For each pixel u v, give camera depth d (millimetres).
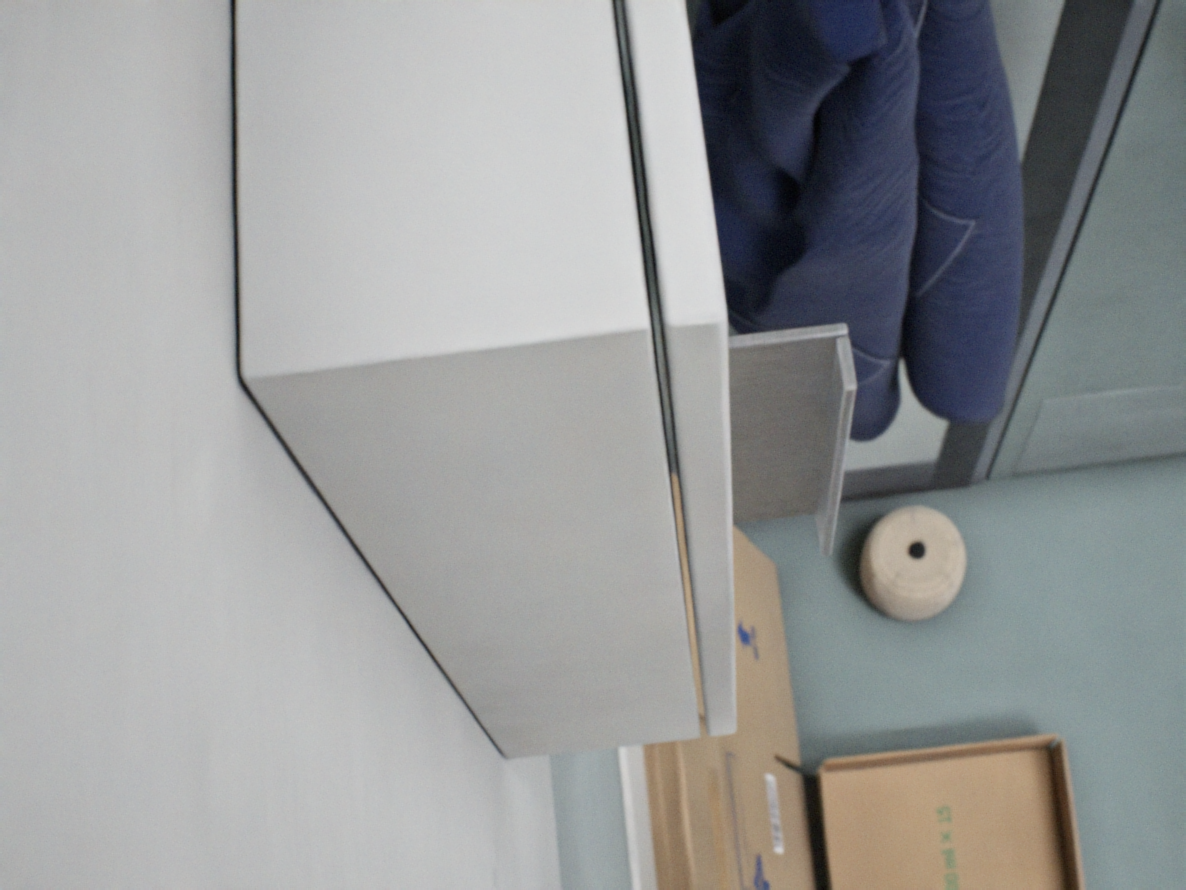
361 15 307
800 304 1159
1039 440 1833
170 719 230
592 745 597
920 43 982
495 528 371
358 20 307
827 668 1903
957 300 1164
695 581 424
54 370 200
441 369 292
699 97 1044
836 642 1912
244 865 257
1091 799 1837
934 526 1841
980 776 1850
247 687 273
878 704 1887
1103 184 1308
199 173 278
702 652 491
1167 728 1854
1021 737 1864
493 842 554
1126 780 1840
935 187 1077
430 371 292
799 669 1905
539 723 556
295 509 324
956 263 1133
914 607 1839
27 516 186
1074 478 1948
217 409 275
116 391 223
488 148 297
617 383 305
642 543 391
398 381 294
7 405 184
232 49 311
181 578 244
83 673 198
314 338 288
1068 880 1812
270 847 274
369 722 371
